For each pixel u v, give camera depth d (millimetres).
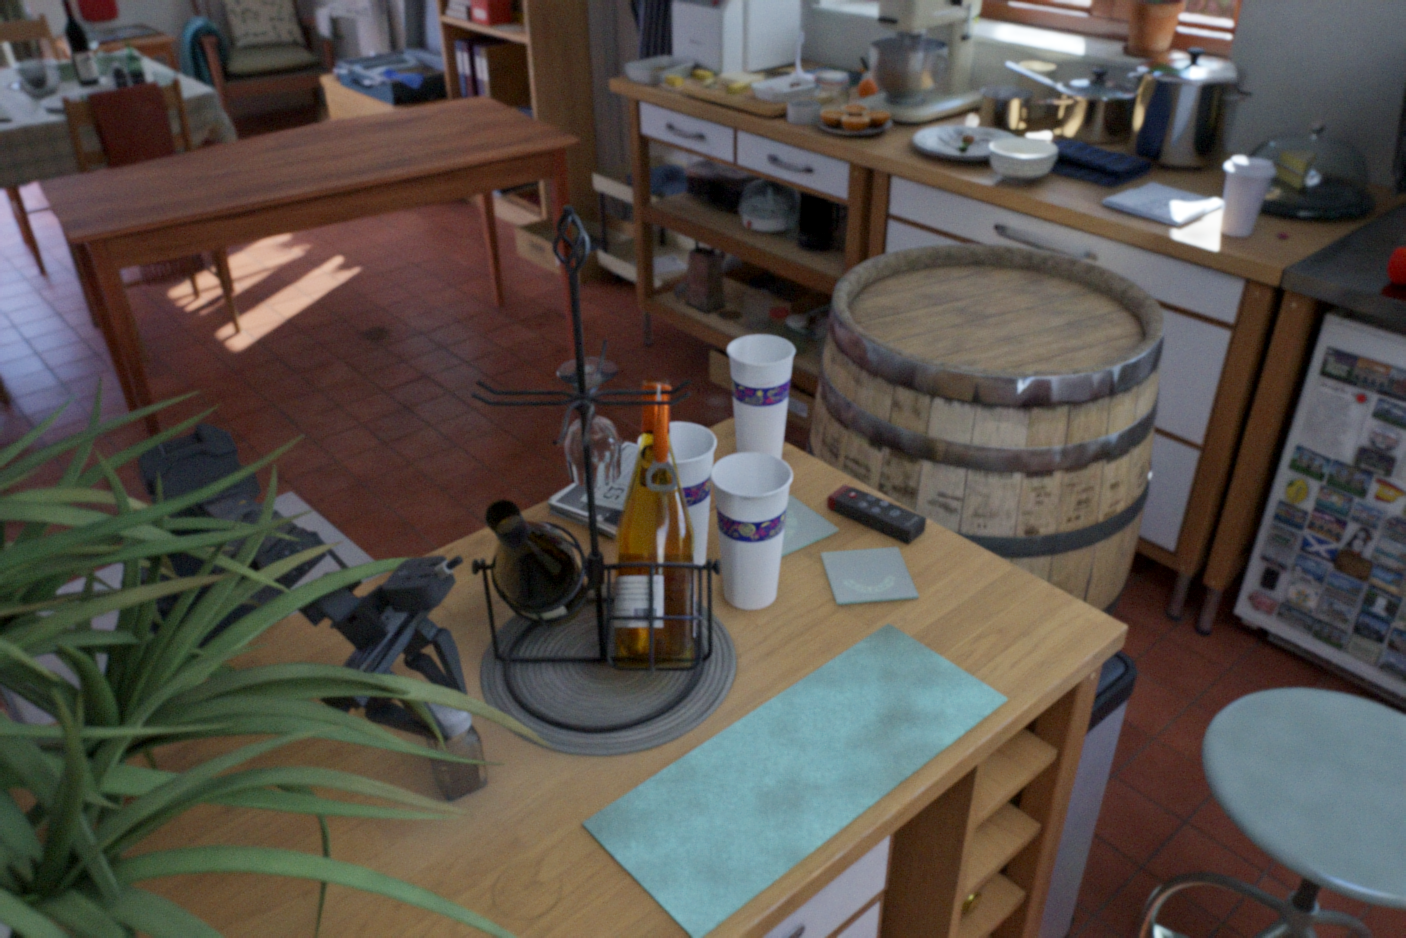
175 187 3083
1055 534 1967
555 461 3294
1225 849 2090
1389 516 2195
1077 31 3167
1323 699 1487
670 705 1149
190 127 3987
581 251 4700
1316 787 1360
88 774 738
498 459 3311
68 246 3955
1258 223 2345
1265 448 2314
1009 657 1218
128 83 4150
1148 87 2597
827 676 1191
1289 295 2157
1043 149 2616
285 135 3511
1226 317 2276
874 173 2841
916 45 3108
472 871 991
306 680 903
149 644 828
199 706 814
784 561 1371
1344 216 2330
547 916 951
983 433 1886
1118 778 2242
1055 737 1329
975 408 1871
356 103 5385
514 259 4658
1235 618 2652
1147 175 2625
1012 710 1150
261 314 4218
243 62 5867
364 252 4749
